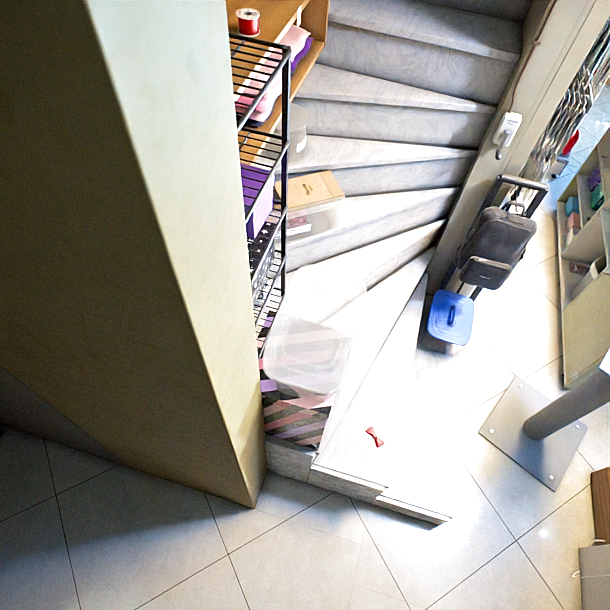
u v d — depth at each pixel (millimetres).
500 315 2747
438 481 2011
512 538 2031
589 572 1912
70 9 269
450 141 1825
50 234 500
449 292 2423
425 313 2534
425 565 1941
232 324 784
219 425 972
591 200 2902
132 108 335
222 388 839
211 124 476
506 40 1560
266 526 1978
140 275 518
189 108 420
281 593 1840
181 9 361
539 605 1890
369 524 2017
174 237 466
